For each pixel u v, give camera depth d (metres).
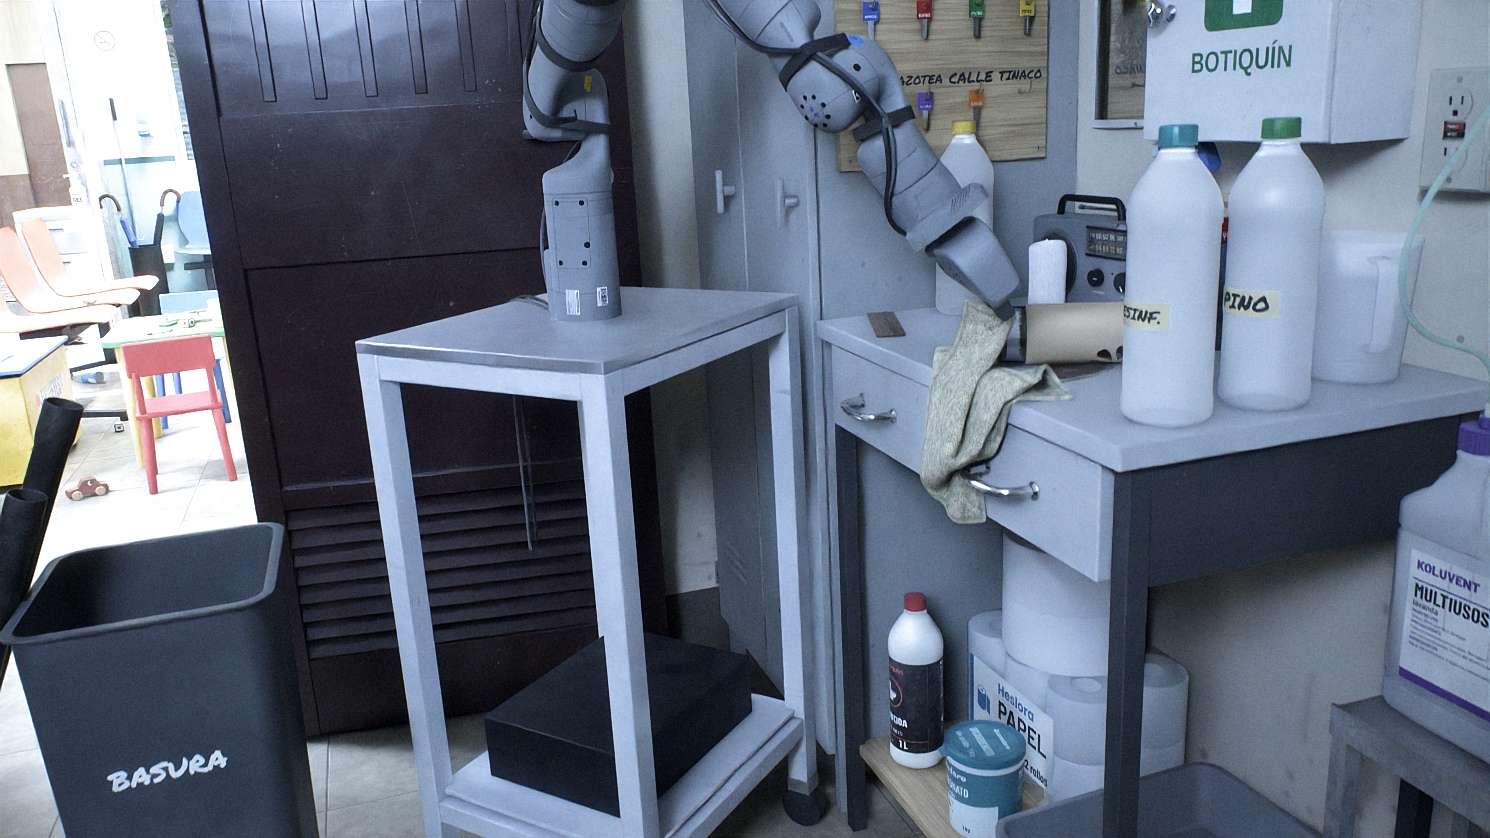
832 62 1.115
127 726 1.212
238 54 1.945
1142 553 1.067
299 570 2.191
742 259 1.980
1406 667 1.094
